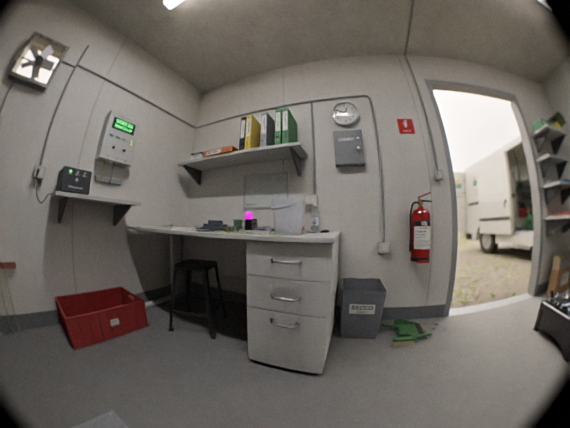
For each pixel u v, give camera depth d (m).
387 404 0.468
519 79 0.717
